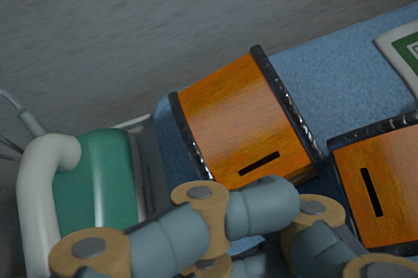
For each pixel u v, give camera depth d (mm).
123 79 479
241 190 92
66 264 68
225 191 91
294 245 92
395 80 376
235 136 309
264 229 92
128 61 442
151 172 465
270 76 309
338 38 403
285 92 301
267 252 100
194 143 316
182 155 429
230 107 316
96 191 393
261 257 99
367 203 275
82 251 71
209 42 444
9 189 807
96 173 399
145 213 437
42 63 407
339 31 406
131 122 473
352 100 385
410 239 257
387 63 382
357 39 396
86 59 419
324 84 397
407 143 266
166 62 464
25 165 350
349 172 286
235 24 421
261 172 305
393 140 270
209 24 410
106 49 409
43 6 328
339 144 289
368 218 274
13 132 550
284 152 301
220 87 328
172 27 400
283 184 94
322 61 403
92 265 67
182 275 94
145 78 489
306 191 379
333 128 384
